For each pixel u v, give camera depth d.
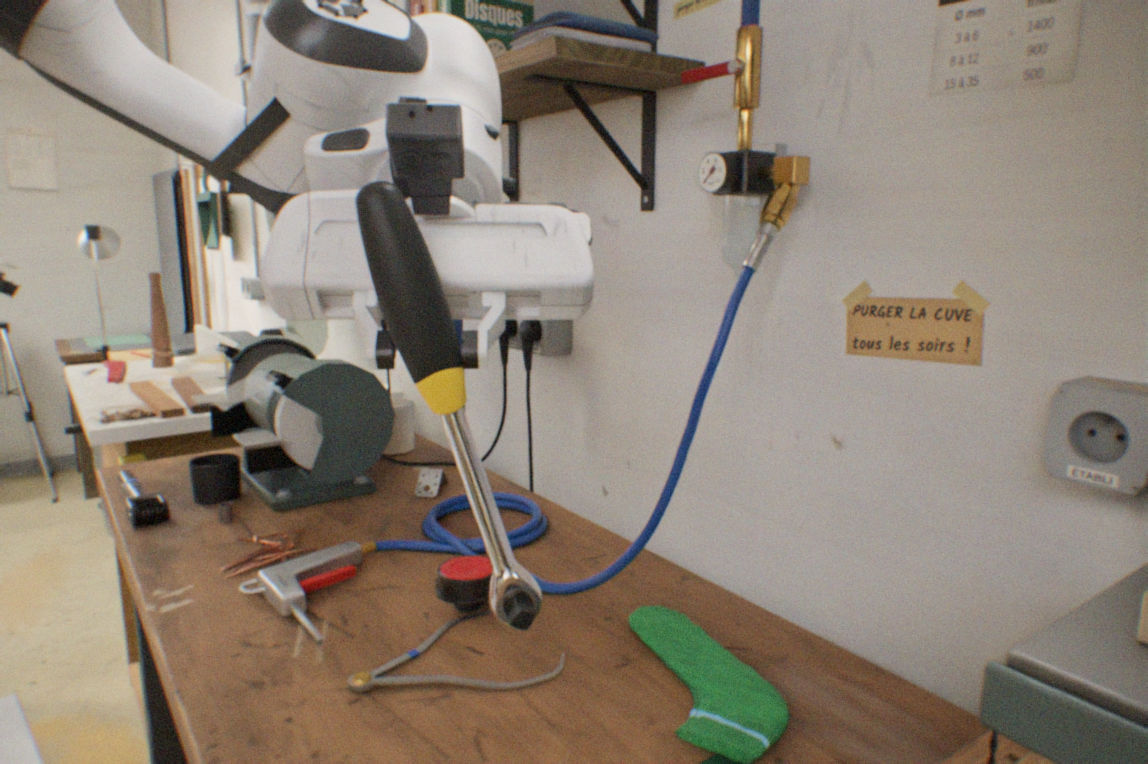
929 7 0.692
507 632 0.782
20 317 3.895
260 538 0.999
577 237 0.490
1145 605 0.214
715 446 0.971
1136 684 0.197
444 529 0.991
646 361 1.062
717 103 0.908
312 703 0.664
